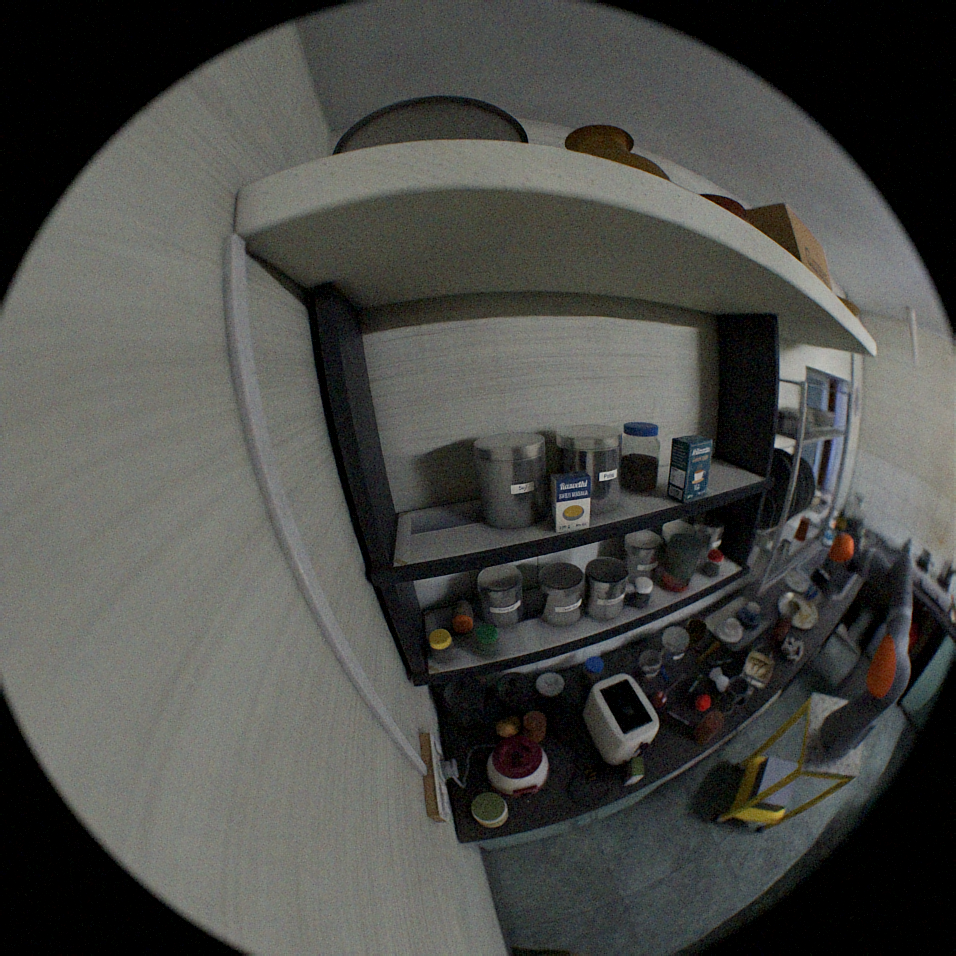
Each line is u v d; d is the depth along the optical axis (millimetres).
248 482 219
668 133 313
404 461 719
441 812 421
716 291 438
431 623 821
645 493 678
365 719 342
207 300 149
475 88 269
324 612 300
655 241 273
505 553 549
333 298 370
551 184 186
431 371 654
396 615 588
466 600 891
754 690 716
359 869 137
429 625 814
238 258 164
